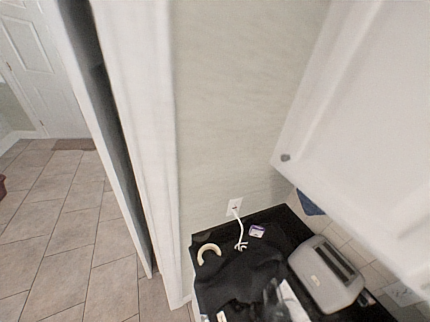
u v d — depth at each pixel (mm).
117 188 680
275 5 311
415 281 311
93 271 1271
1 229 1361
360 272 668
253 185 686
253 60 356
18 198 1616
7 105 2119
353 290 549
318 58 408
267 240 852
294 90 470
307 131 446
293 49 388
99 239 1475
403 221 303
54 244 1361
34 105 2238
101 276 1257
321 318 615
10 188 1684
